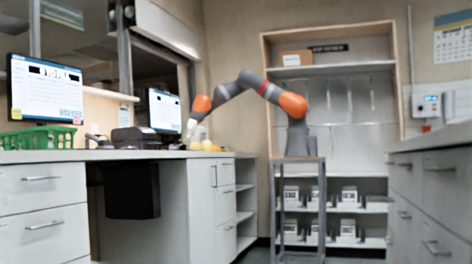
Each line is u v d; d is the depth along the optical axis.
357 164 3.201
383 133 3.029
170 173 2.263
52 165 1.289
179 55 3.942
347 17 3.053
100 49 6.530
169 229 2.308
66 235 1.353
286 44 3.408
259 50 3.577
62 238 1.336
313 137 2.574
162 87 8.487
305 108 2.539
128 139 2.456
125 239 2.481
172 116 3.098
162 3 3.046
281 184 2.947
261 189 3.758
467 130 0.508
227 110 3.847
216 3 3.734
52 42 5.945
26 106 1.794
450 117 2.643
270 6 3.437
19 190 1.169
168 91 8.592
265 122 3.653
